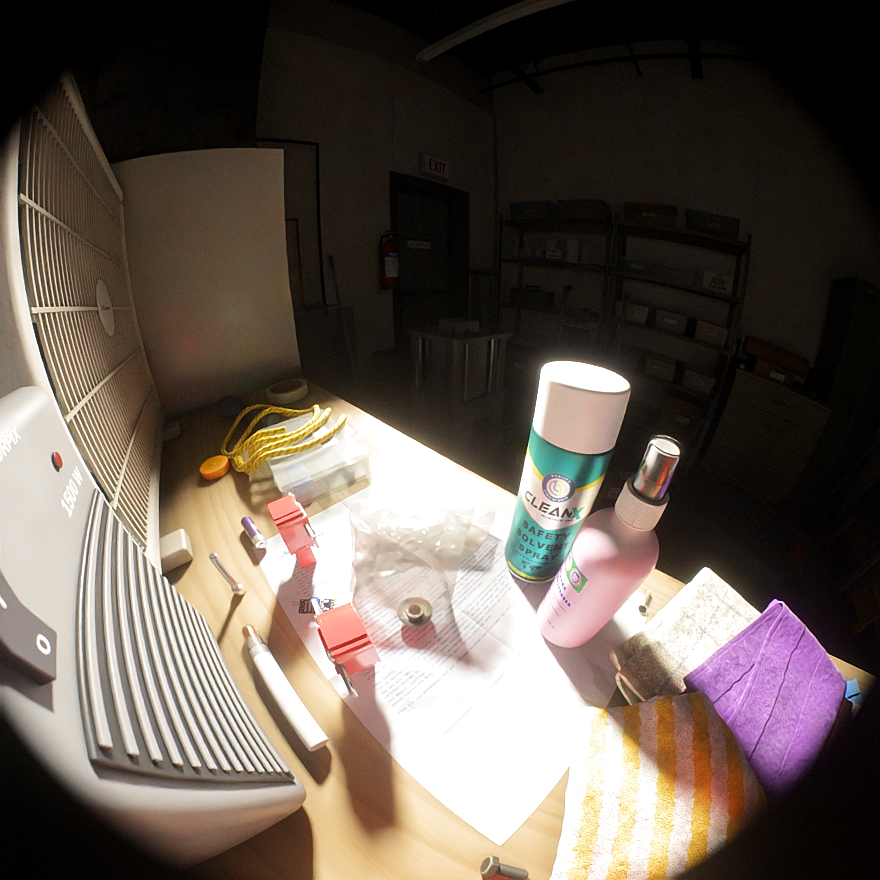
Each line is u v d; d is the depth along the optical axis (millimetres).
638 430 2247
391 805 80
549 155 2009
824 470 877
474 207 2509
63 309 111
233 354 635
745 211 1029
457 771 101
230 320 598
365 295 2126
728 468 1463
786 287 1016
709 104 707
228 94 319
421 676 165
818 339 908
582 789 68
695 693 89
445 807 79
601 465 166
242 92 337
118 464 191
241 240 534
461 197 2354
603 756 84
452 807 79
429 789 90
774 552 744
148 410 371
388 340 2448
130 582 81
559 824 57
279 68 826
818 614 436
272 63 775
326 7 644
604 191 1854
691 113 876
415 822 70
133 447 252
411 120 1632
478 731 126
